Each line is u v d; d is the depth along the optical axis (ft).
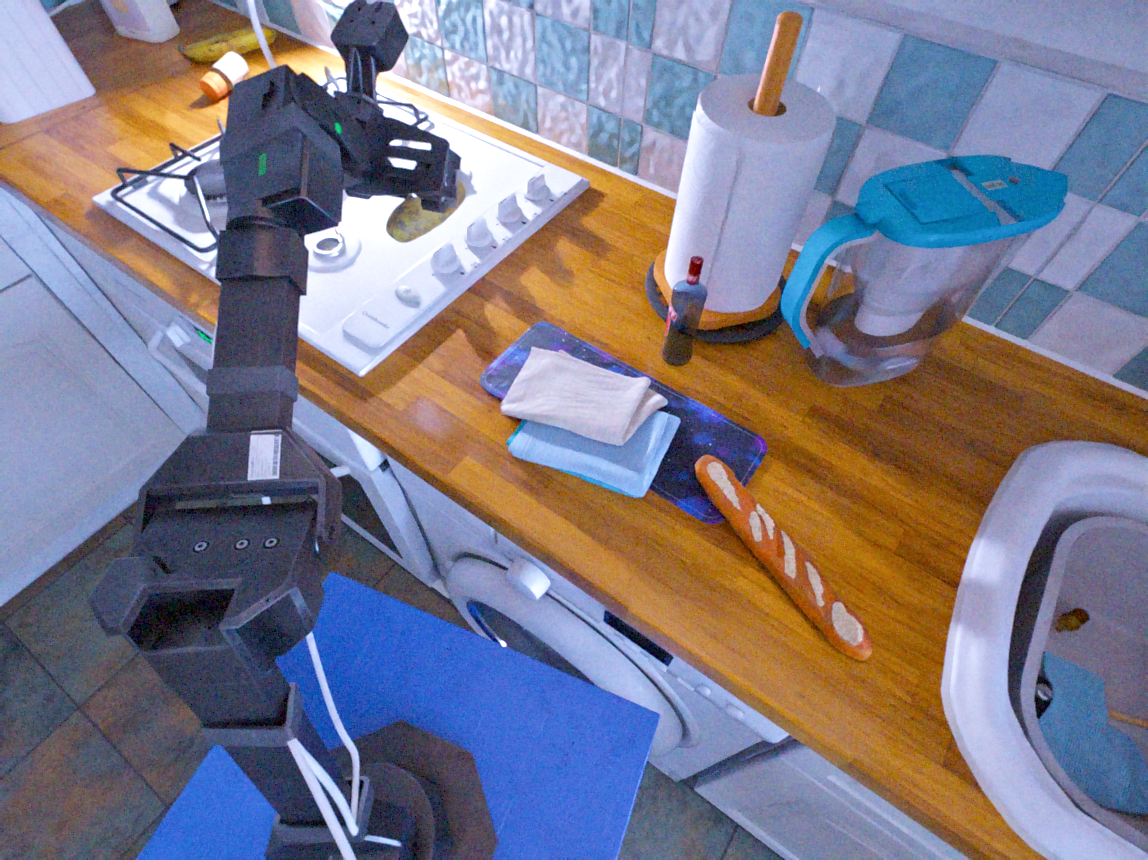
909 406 2.428
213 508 1.103
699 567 2.020
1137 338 2.368
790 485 2.207
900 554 2.065
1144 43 1.162
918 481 2.231
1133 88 1.232
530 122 3.415
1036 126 2.102
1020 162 2.200
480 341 2.568
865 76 2.301
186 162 3.192
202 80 3.506
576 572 2.002
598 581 1.984
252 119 1.284
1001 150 2.209
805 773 2.264
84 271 4.274
